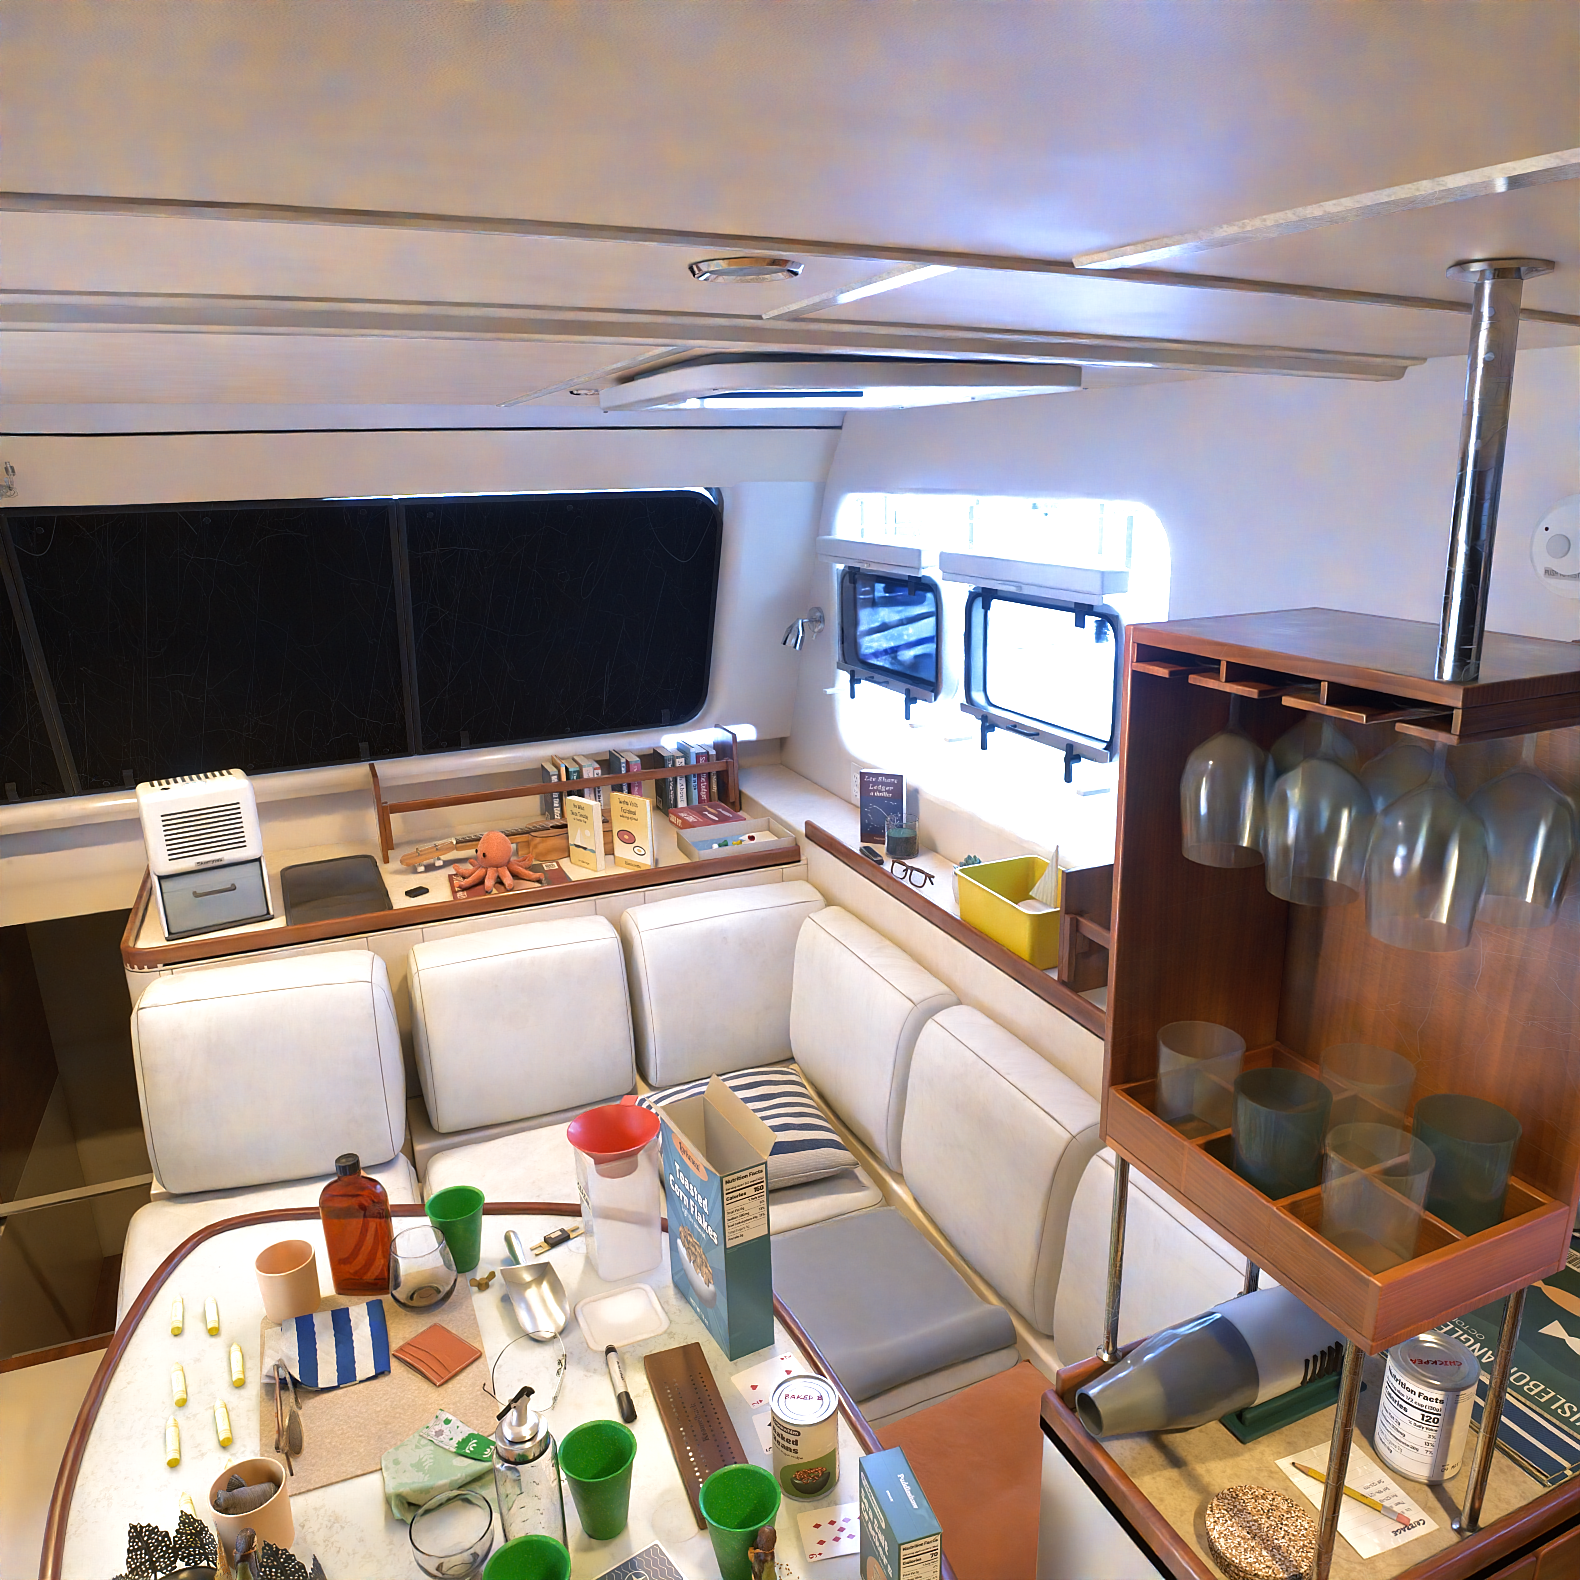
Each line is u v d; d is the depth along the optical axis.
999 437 2.334
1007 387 1.583
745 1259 1.484
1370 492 1.545
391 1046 2.418
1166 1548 0.975
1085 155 0.437
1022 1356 1.947
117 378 1.669
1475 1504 0.974
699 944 2.700
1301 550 1.668
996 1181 1.960
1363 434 1.542
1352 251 0.624
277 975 2.376
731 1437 1.370
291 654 2.900
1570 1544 1.023
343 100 0.369
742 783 3.454
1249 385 1.714
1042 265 0.678
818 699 3.342
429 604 2.963
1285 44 0.312
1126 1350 1.163
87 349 1.294
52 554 2.552
